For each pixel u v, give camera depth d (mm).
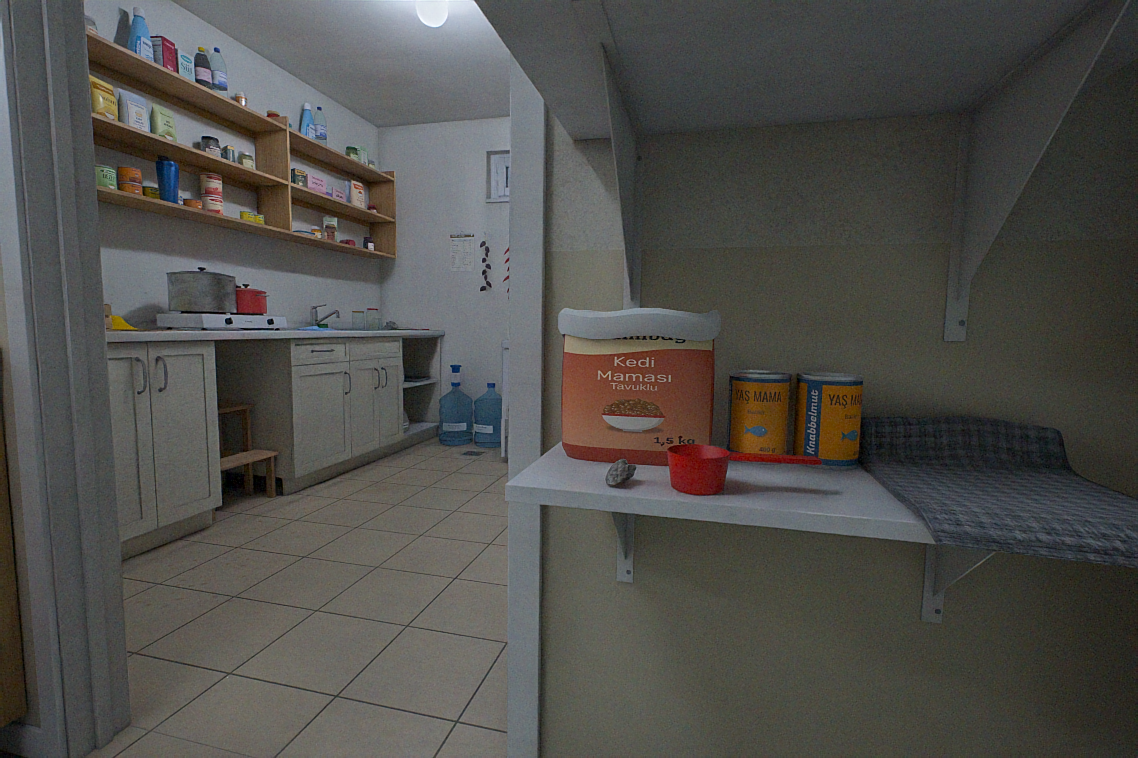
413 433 4104
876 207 669
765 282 709
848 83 567
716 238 719
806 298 698
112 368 1988
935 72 540
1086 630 653
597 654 814
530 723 837
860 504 497
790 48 498
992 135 586
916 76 549
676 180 725
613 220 751
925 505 464
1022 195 630
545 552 821
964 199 643
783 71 543
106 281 2484
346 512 2681
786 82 567
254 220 3190
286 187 3225
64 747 1124
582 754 835
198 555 2161
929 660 699
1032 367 643
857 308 684
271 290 3427
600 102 624
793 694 747
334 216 3957
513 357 791
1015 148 540
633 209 728
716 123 682
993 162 581
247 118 3029
